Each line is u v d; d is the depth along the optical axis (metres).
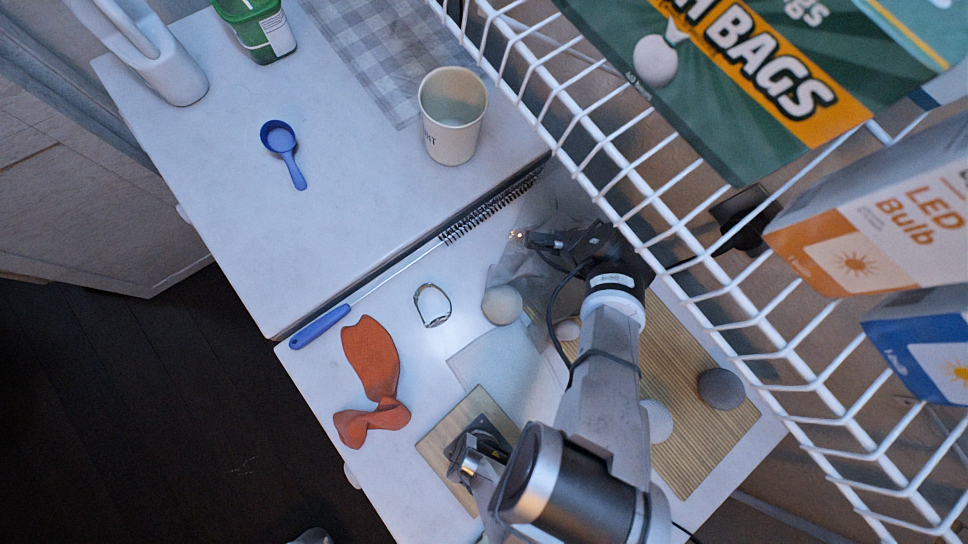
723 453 0.672
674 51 0.235
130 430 1.464
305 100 0.773
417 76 0.807
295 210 0.717
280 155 0.741
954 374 0.211
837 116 0.190
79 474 1.416
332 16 0.826
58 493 1.397
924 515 0.227
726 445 0.676
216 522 1.416
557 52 0.279
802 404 0.821
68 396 1.474
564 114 0.905
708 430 0.679
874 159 0.215
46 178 0.913
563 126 0.935
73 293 1.564
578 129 0.896
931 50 0.157
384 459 0.629
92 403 1.475
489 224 0.742
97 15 0.594
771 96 0.207
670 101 0.258
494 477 0.375
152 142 0.726
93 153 0.922
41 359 1.497
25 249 1.039
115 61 0.759
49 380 1.482
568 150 0.976
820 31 0.175
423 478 0.627
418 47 0.824
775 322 0.749
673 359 0.705
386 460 0.628
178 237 1.373
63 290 1.563
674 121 0.265
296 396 1.541
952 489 0.646
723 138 0.244
